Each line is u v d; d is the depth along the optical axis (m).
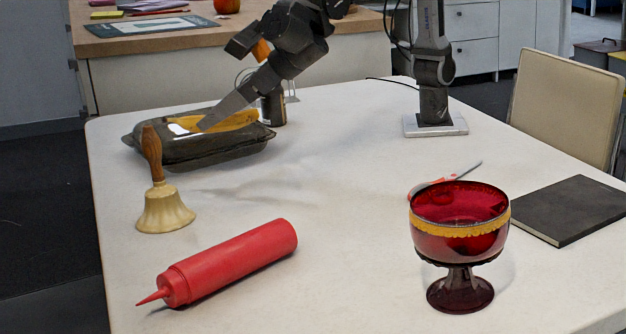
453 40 4.254
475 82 4.542
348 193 1.062
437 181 1.092
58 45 3.284
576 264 0.864
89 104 1.463
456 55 4.302
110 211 0.980
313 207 1.010
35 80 3.270
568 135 1.723
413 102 1.570
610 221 0.975
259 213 0.986
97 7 1.915
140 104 1.524
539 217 0.967
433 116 1.359
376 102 1.563
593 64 3.358
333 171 1.149
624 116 1.578
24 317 1.170
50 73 3.299
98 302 1.221
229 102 1.003
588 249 0.904
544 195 1.042
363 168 1.165
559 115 1.752
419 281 0.816
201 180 1.099
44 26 3.226
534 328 0.729
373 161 1.199
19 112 3.269
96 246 2.272
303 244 0.898
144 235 0.912
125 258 0.851
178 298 0.728
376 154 1.233
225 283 0.778
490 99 4.160
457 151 1.258
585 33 6.521
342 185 1.092
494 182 1.119
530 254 0.887
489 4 4.337
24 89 3.253
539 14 4.614
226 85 1.628
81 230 2.380
